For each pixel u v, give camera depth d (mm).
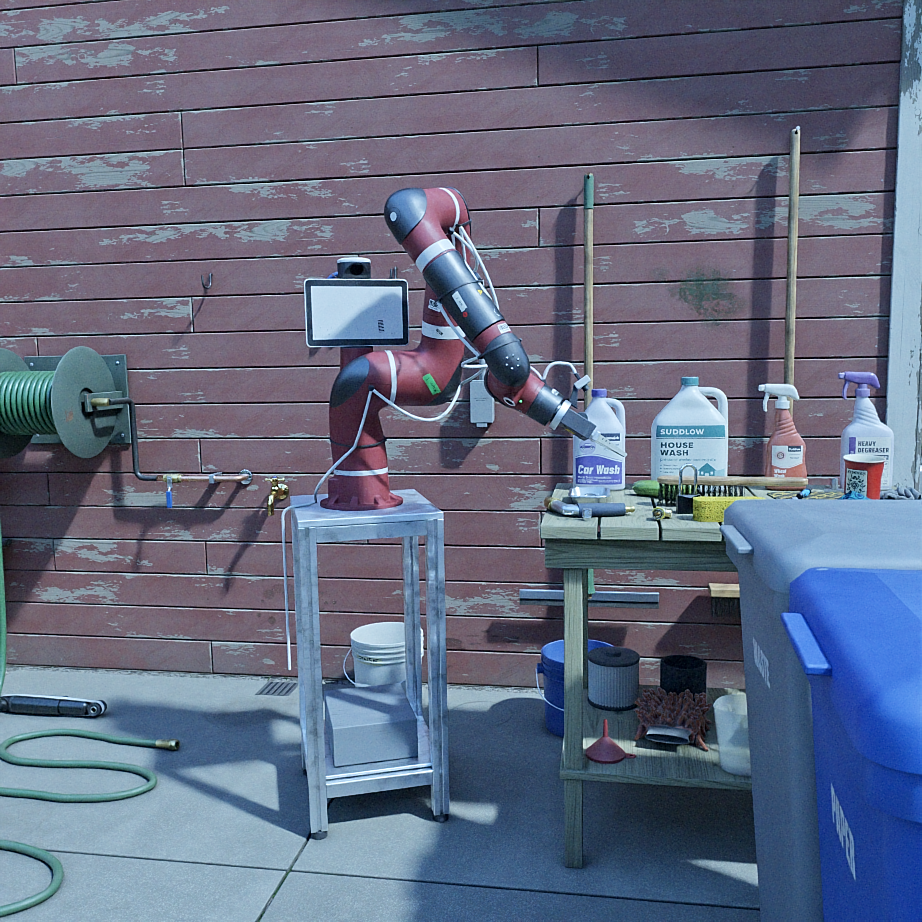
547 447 2949
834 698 845
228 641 3246
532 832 2141
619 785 2364
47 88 3075
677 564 1852
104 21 3011
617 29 2744
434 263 1838
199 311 3089
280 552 3156
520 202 2860
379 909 1855
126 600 3283
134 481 3215
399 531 2081
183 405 3145
